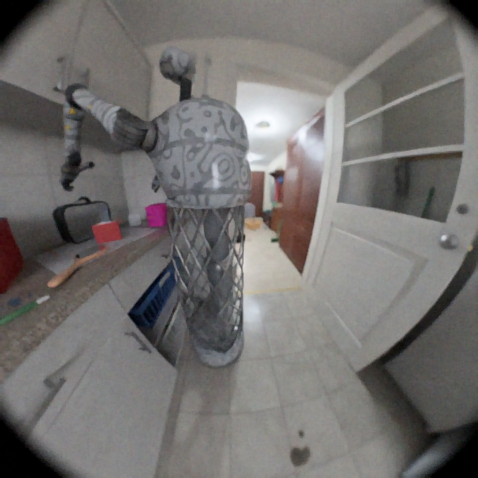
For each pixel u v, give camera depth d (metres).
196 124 0.217
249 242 2.683
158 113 0.603
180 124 0.217
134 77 0.361
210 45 0.448
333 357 0.601
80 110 0.157
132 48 0.259
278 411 0.363
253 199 5.187
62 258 0.232
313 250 1.159
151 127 0.239
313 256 1.156
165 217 0.652
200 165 0.239
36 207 0.220
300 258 1.584
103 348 0.175
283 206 2.149
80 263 0.220
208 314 0.834
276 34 0.397
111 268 0.245
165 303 0.634
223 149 0.248
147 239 0.448
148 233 0.511
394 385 0.308
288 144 1.771
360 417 0.241
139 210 0.825
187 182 0.264
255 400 0.423
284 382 0.507
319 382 0.474
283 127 1.766
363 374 0.442
